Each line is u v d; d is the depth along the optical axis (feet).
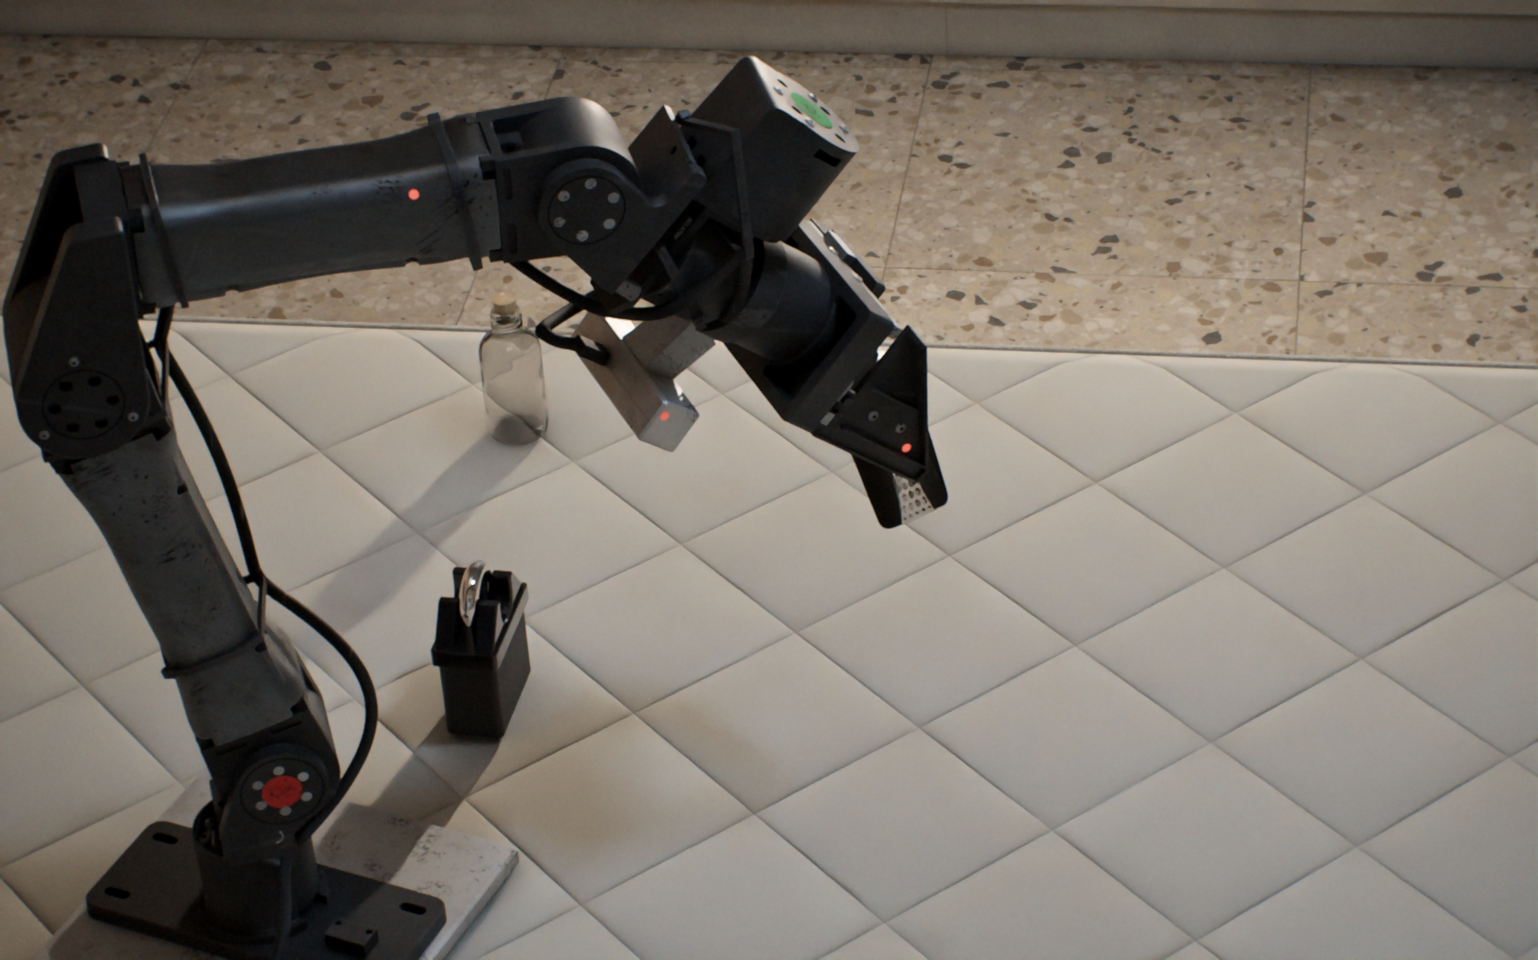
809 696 6.971
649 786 6.782
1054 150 12.295
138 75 13.080
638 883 6.564
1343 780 6.685
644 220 5.726
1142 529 7.347
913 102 12.612
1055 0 12.634
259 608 6.108
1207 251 11.724
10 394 7.981
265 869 6.303
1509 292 11.431
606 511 7.500
